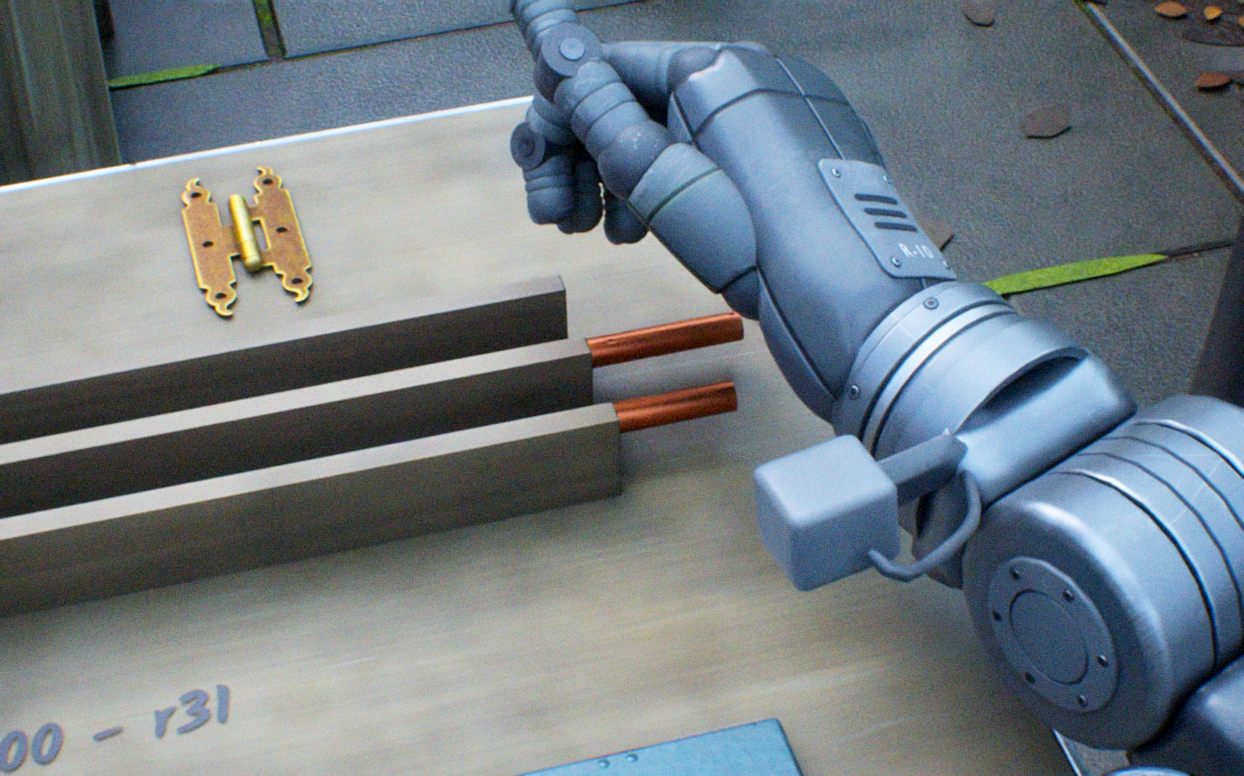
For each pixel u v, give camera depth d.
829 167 0.582
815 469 0.474
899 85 2.362
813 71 0.616
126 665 0.596
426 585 0.618
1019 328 0.549
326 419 0.637
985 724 0.576
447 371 0.642
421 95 2.360
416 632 0.604
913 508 0.549
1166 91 2.350
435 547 0.629
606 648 0.599
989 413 0.542
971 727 0.575
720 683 0.588
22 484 0.621
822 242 0.568
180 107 2.352
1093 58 2.400
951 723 0.576
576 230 0.651
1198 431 0.526
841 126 0.603
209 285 0.720
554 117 0.626
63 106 1.096
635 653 0.597
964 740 0.572
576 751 0.571
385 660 0.596
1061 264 2.120
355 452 0.616
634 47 0.606
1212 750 0.498
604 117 0.589
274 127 2.319
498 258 0.732
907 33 2.442
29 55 1.073
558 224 0.654
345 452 0.647
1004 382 0.538
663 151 0.584
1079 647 0.511
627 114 0.589
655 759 0.556
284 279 0.722
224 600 0.614
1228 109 2.322
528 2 0.599
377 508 0.621
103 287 0.724
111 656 0.598
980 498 0.533
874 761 0.567
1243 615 0.508
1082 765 0.565
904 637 0.600
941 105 2.332
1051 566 0.509
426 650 0.599
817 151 0.585
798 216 0.571
